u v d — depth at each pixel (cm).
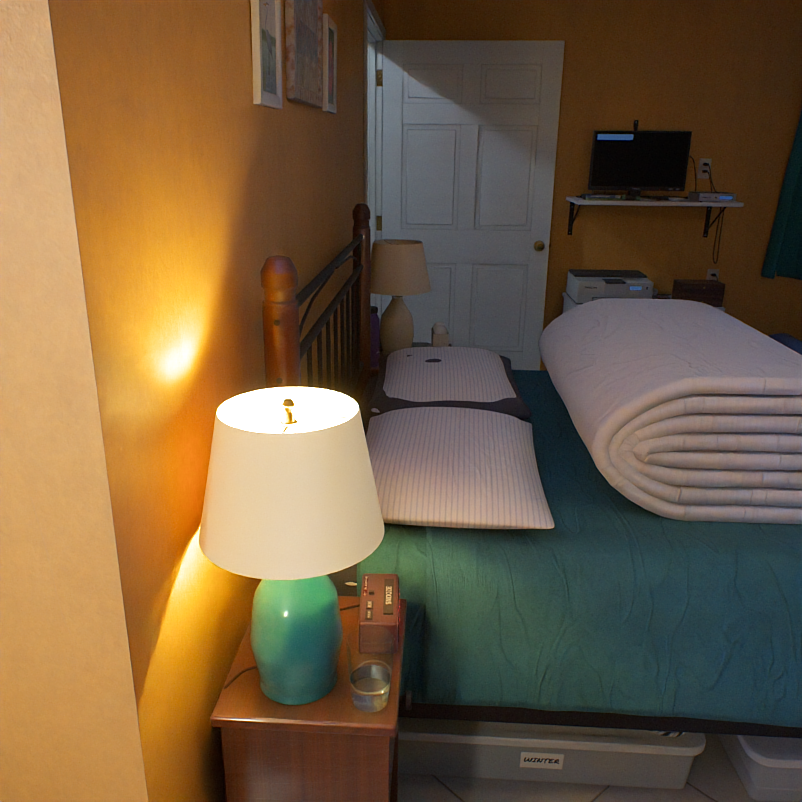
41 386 79.2
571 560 149.5
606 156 424.4
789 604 145.2
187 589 110.4
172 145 98.9
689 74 424.4
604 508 170.6
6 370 78.8
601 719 157.0
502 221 445.0
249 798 120.3
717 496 162.9
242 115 132.9
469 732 174.3
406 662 154.2
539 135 428.0
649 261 459.3
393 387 220.4
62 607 88.2
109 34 79.5
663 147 421.0
